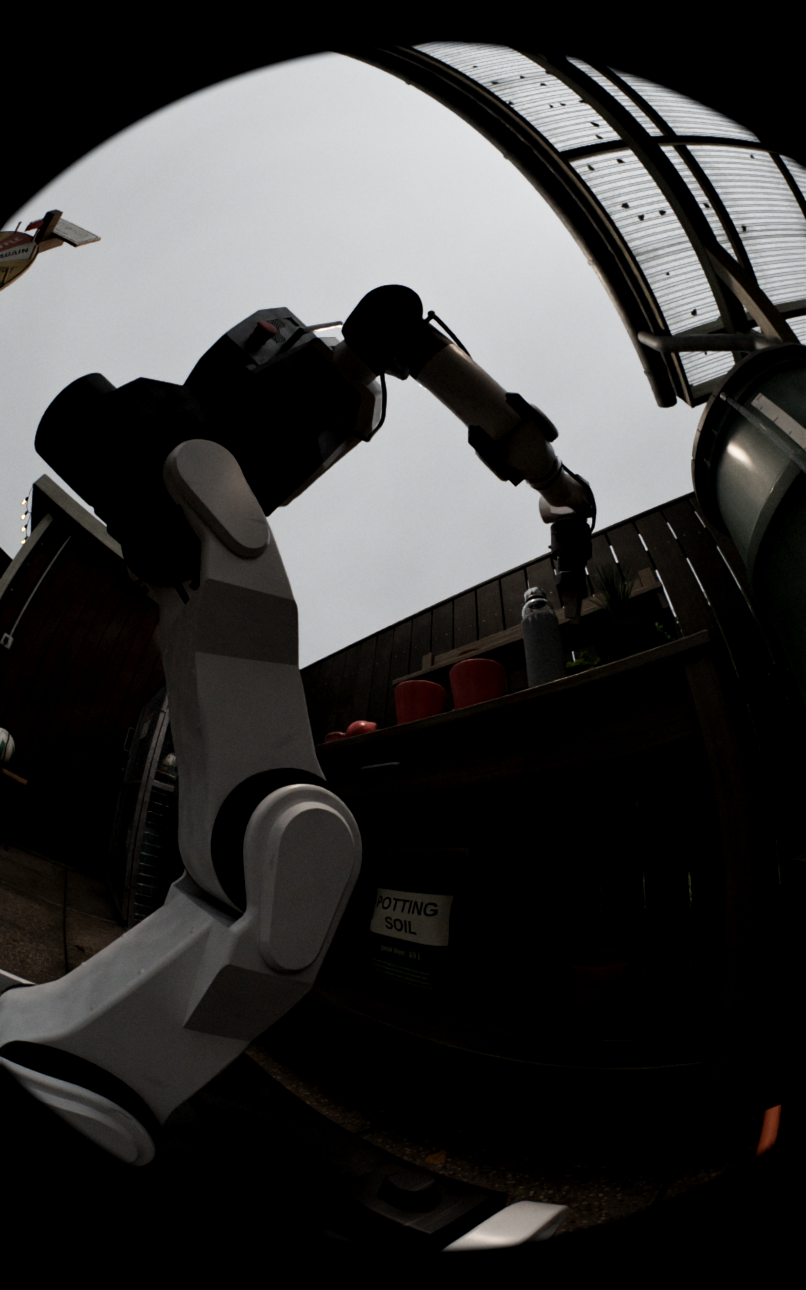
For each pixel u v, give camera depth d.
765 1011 0.316
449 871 0.721
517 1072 0.437
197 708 0.259
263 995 0.170
